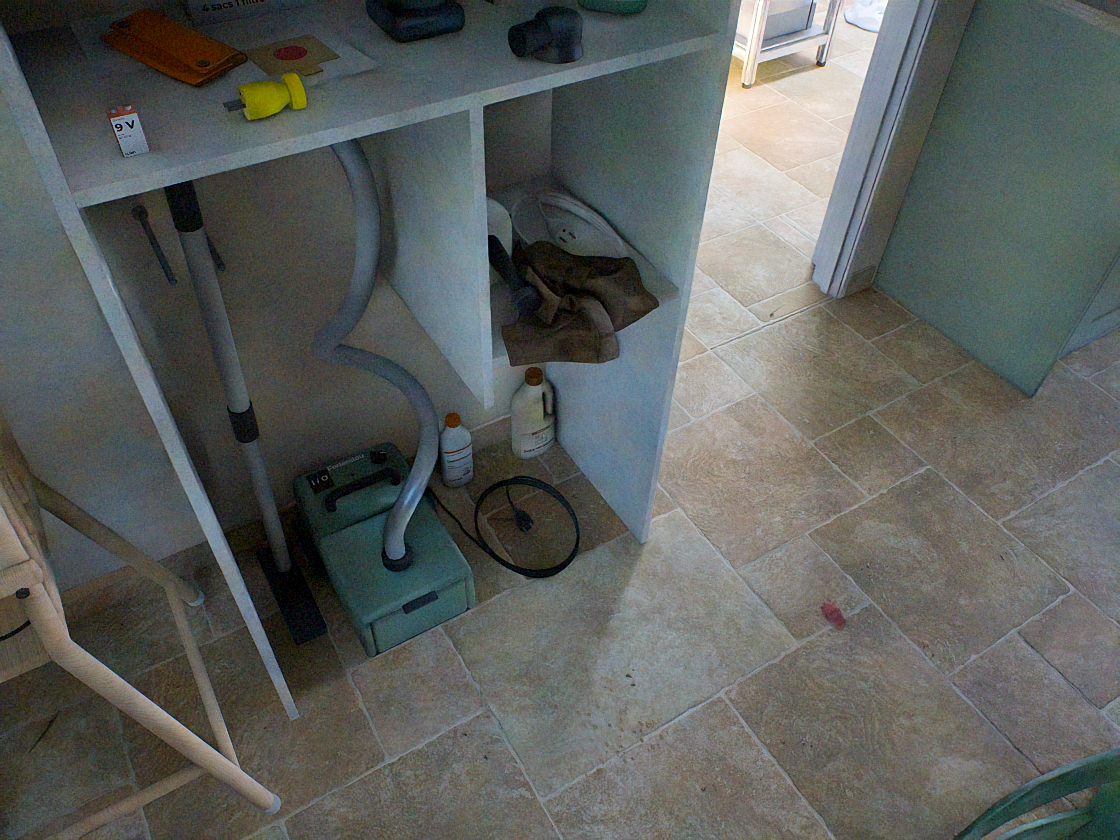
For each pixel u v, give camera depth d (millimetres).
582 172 1563
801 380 2326
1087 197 1968
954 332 2431
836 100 3479
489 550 1893
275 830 1503
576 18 1028
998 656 1764
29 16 1083
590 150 1511
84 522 1440
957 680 1725
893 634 1794
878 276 2600
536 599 1836
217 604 1813
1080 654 1770
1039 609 1843
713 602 1840
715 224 2840
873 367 2368
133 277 1377
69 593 1584
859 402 2272
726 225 2838
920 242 2419
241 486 1795
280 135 912
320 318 1624
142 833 1496
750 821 1529
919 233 2411
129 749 1597
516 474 2077
